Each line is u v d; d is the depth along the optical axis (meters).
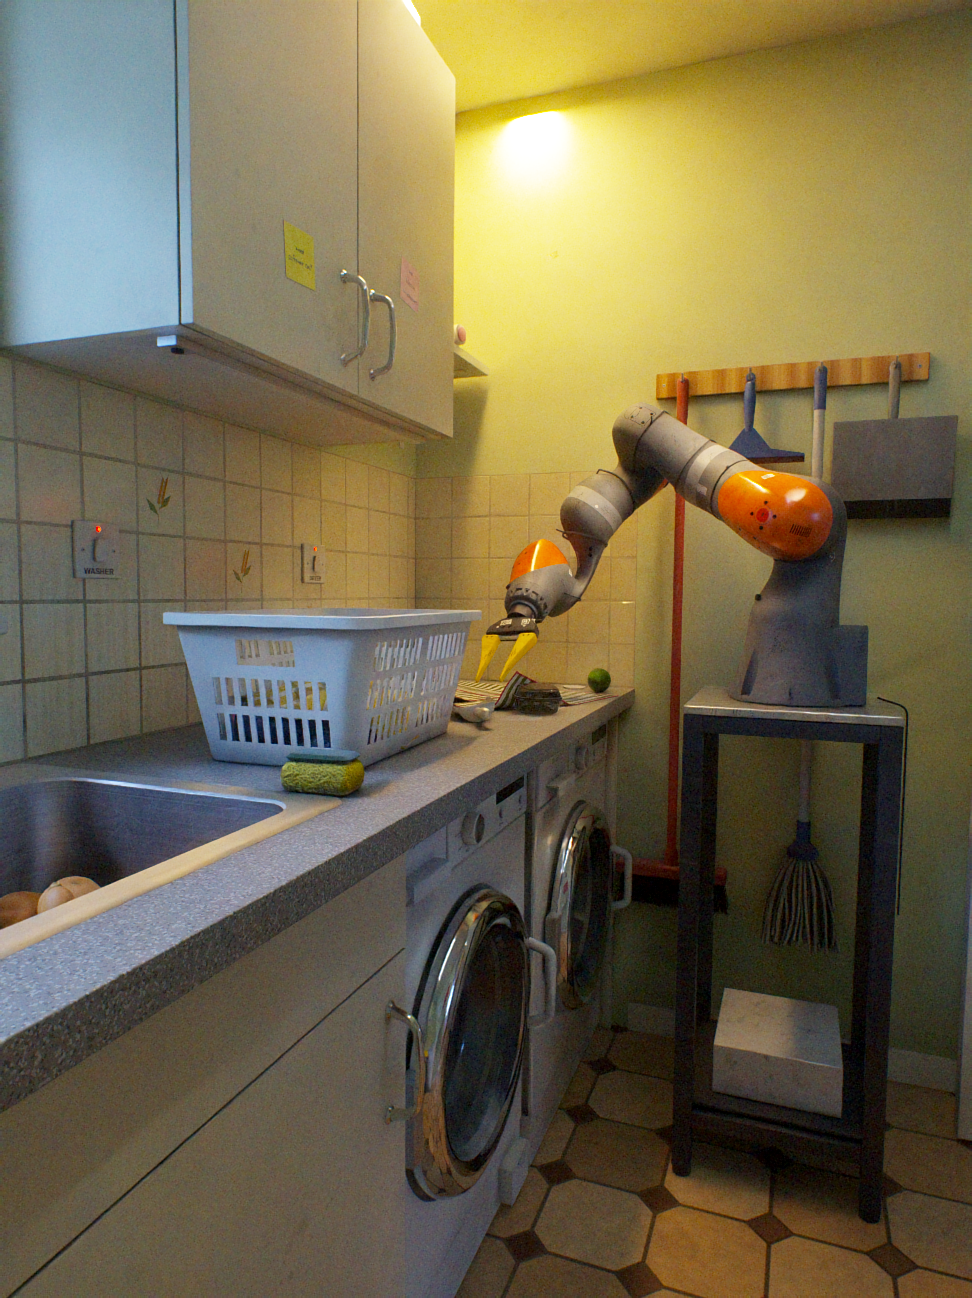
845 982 2.008
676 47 1.933
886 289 1.882
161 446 1.403
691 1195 1.594
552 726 1.520
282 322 1.170
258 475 1.654
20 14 1.061
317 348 1.255
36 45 1.055
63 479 1.221
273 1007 0.756
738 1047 1.653
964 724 1.884
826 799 1.996
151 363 1.183
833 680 1.607
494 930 1.371
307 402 1.363
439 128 1.630
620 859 2.133
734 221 1.984
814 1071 1.602
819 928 1.958
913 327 1.868
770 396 1.982
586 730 1.668
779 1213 1.550
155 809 1.021
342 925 0.867
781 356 1.967
